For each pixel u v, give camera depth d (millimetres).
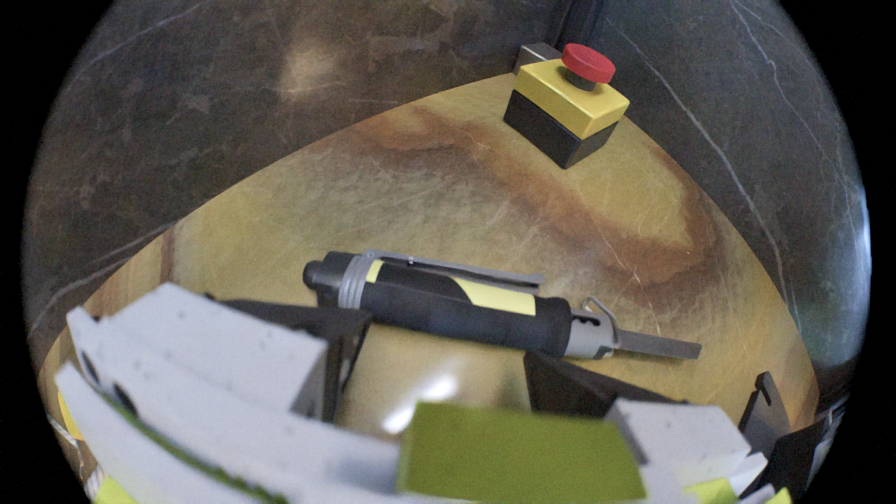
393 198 200
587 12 224
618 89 287
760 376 169
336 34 157
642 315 186
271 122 177
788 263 203
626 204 230
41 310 81
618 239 212
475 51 244
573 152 218
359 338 102
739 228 247
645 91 263
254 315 65
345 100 205
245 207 183
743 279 220
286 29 133
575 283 190
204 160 158
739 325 195
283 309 81
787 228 192
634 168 255
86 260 117
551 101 206
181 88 113
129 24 58
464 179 215
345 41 165
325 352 59
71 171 78
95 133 82
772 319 205
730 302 204
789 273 205
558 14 248
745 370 176
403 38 191
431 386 152
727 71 176
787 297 214
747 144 198
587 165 244
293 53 149
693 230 233
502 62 278
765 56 129
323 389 63
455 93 264
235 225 177
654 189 247
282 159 205
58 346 103
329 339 67
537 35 271
